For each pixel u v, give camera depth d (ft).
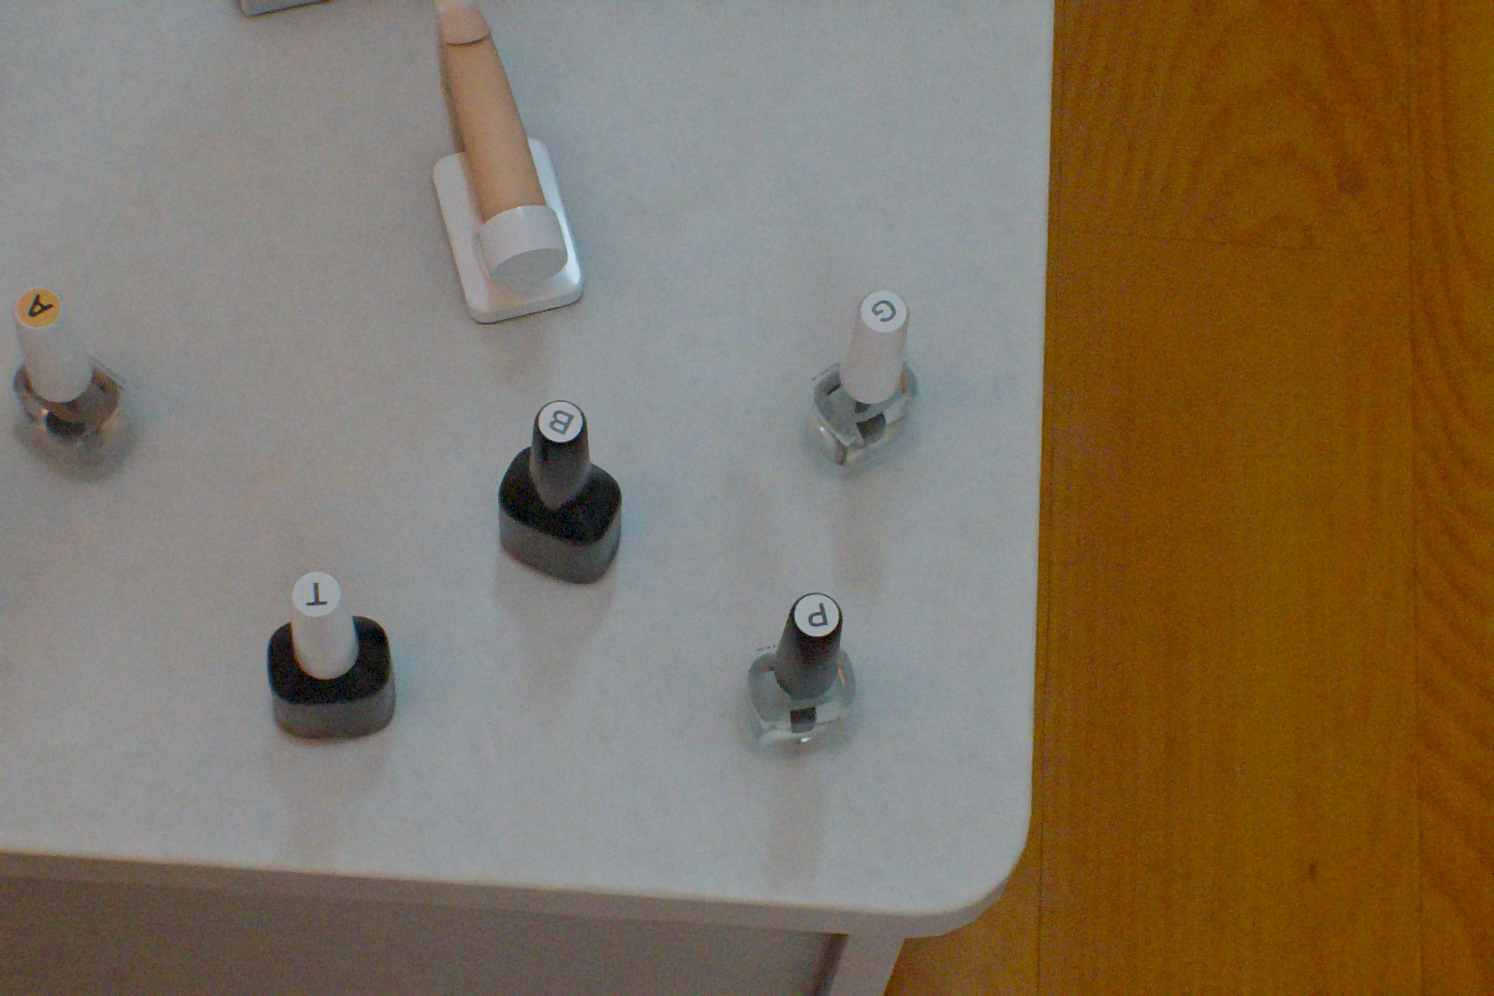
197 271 3.098
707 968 3.720
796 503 3.047
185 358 3.067
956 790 2.958
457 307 3.099
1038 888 5.509
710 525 3.035
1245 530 5.754
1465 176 6.019
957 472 3.066
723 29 3.217
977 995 5.440
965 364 3.105
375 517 3.021
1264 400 5.843
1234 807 5.576
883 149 3.180
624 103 3.183
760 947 3.619
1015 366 3.107
